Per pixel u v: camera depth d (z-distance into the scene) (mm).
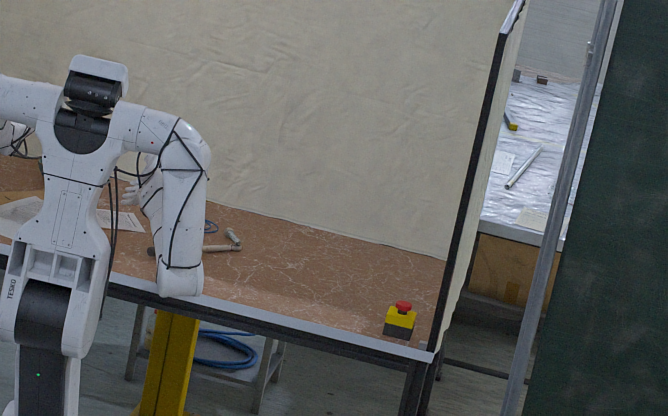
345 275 4805
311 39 5011
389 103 5014
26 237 3998
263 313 4445
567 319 4037
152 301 4500
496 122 4567
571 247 3996
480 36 4923
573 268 4006
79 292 3981
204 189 3964
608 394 4063
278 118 5078
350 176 5085
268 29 5021
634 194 3937
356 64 5005
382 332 4460
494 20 4904
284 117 5073
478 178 4299
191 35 5061
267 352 5640
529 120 6907
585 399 4077
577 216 3976
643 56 3863
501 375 6054
